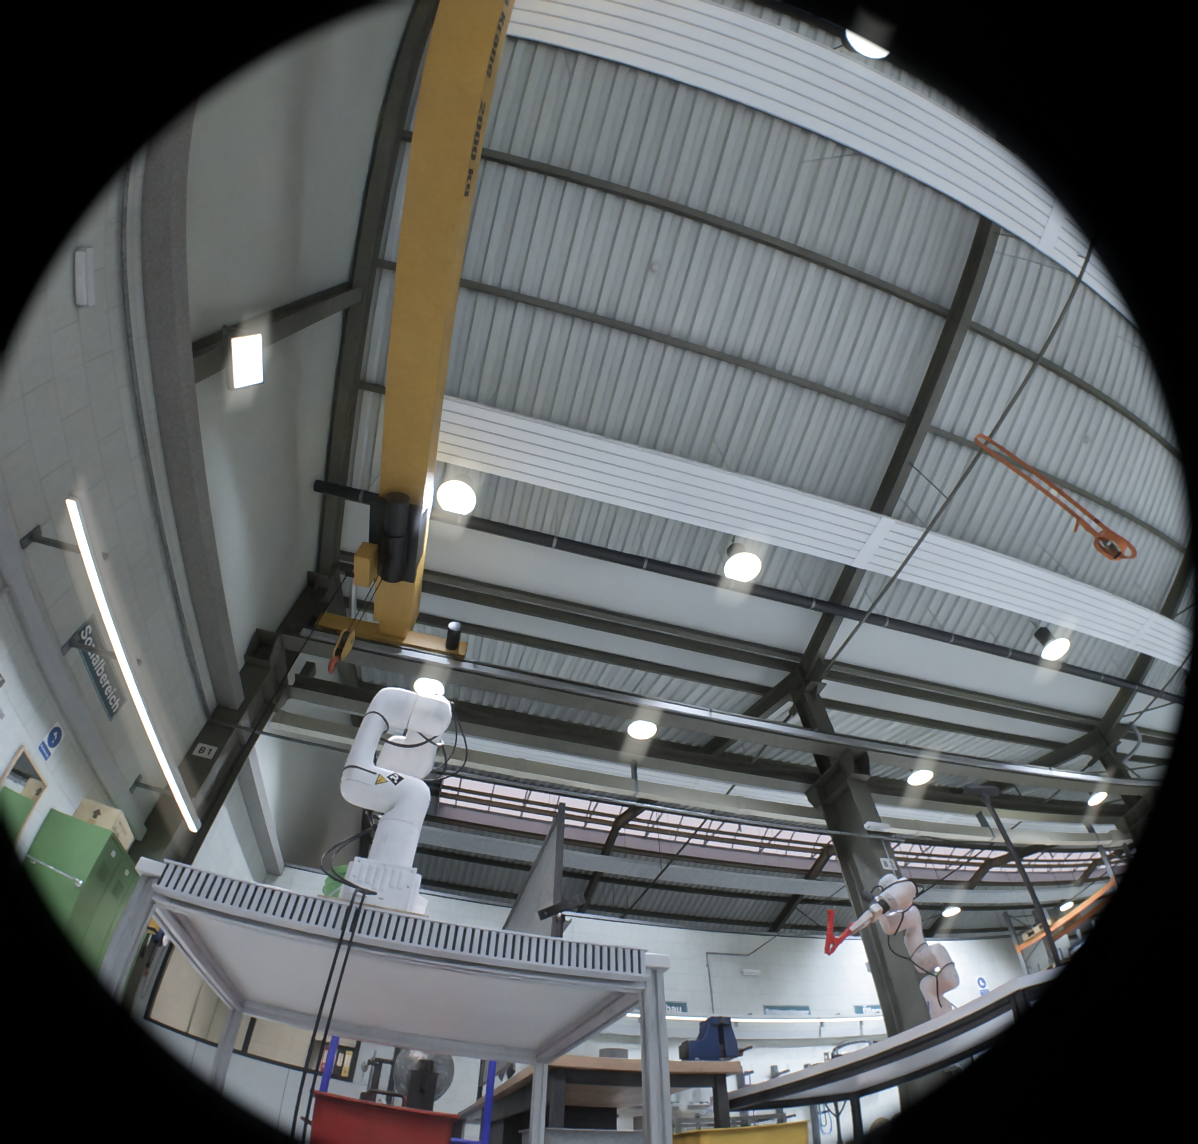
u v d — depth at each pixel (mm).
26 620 2520
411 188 3658
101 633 3297
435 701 1180
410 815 970
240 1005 1145
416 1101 2316
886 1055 1352
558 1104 1594
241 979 1042
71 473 2734
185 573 4224
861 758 6940
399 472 5072
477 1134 5825
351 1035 1196
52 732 2911
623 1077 1710
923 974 4820
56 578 2782
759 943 8815
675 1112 6517
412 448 4921
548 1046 1199
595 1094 2167
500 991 931
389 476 5100
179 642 4333
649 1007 771
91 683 3266
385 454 4963
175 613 4189
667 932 8637
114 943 617
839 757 6983
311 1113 3555
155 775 4262
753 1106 2049
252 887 717
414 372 4500
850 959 8885
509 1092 2223
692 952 8457
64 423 2580
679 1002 7777
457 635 6338
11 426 2179
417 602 6740
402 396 4628
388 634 6378
